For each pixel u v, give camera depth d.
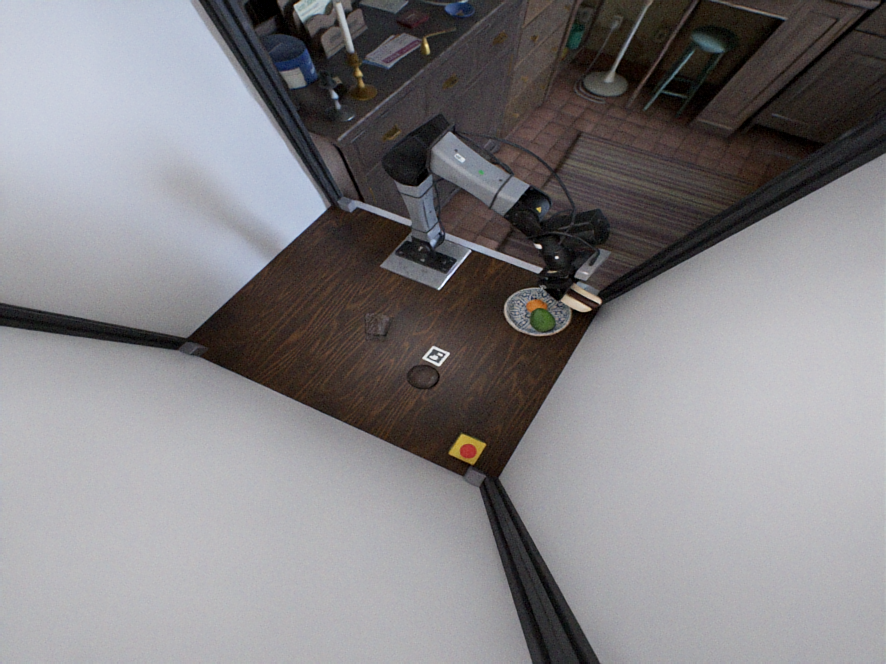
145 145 0.481
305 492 0.342
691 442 0.277
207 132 0.540
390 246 0.879
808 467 0.188
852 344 0.210
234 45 0.488
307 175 0.781
